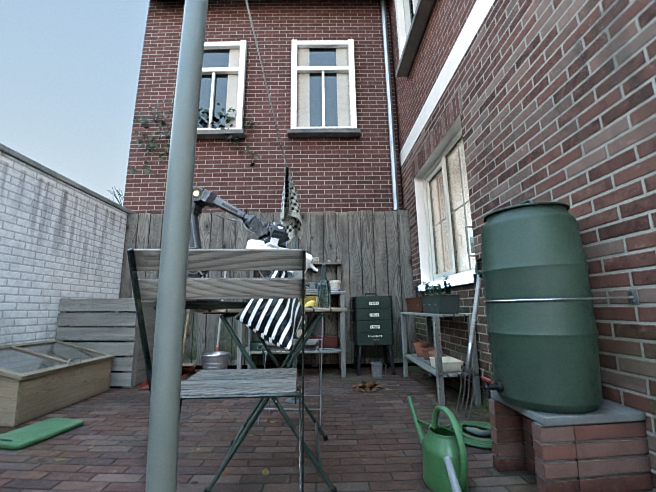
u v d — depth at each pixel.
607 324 1.205
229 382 0.923
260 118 4.499
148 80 4.599
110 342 2.818
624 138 1.121
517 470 1.284
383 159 4.402
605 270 1.214
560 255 1.132
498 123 1.958
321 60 4.665
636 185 1.081
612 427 1.039
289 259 0.721
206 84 4.576
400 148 4.407
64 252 2.971
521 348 1.145
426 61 3.260
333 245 3.931
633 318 1.097
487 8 2.037
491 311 1.282
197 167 4.356
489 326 1.306
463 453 1.106
